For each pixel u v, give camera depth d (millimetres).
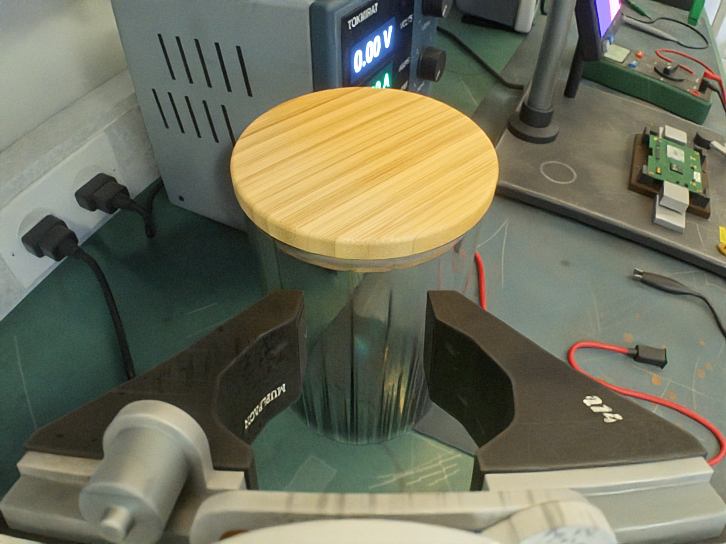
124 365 312
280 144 189
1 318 340
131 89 389
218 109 307
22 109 343
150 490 59
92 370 316
